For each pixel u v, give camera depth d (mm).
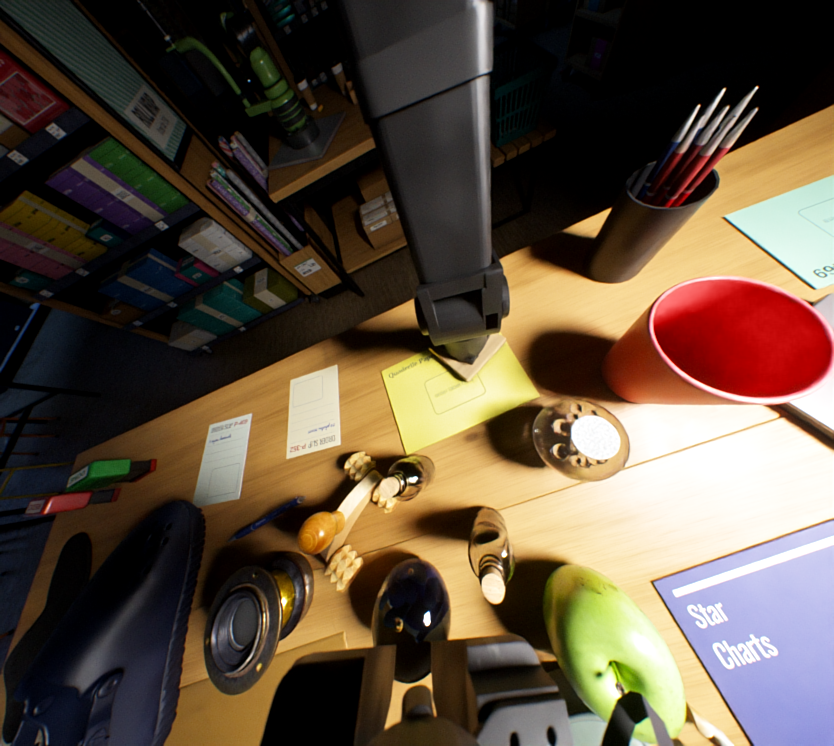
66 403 2179
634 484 201
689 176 171
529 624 187
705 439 199
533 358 264
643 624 130
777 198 253
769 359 152
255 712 215
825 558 159
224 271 1296
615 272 254
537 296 290
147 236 1034
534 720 58
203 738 218
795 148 270
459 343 216
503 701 61
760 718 144
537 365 260
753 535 173
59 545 355
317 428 306
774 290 144
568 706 148
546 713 59
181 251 1350
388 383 299
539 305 285
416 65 66
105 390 2082
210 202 1033
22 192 891
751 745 143
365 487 229
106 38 842
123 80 844
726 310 168
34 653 283
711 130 157
